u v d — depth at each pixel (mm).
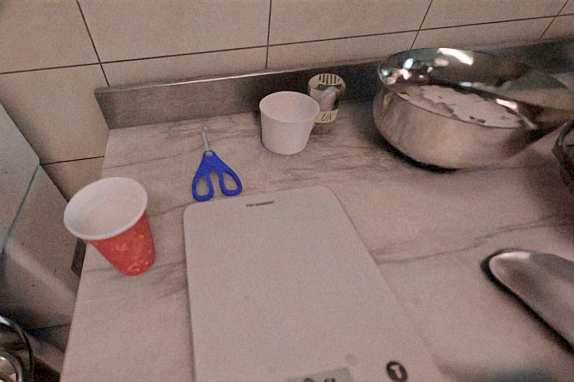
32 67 468
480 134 332
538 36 584
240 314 289
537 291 309
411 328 274
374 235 368
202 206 389
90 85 505
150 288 330
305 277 313
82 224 290
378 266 338
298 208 380
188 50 489
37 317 635
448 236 363
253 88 540
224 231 359
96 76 496
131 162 485
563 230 363
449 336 284
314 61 543
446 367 267
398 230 371
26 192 491
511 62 432
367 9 488
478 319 294
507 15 539
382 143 495
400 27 522
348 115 558
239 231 358
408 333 271
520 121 419
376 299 294
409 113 369
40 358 495
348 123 540
